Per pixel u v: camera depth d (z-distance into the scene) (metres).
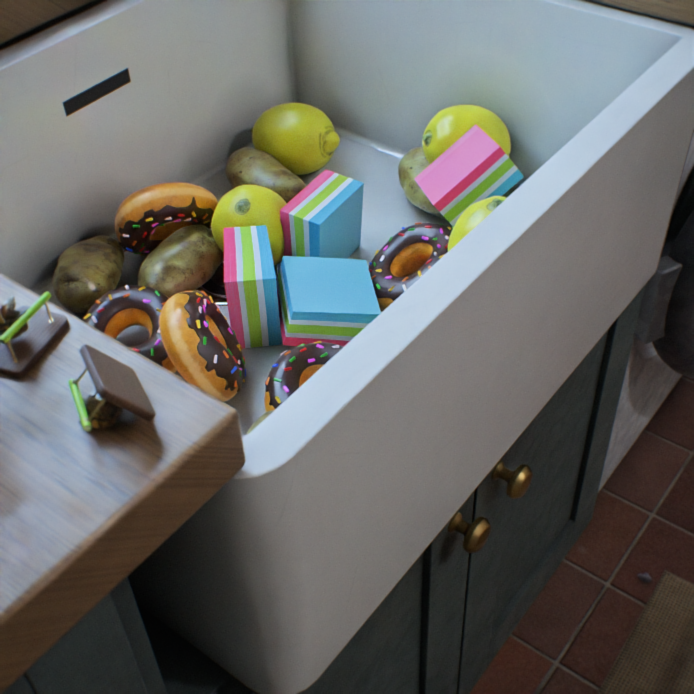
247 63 1.030
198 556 0.545
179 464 0.418
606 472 1.490
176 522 0.433
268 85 1.072
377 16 0.977
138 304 0.819
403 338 0.532
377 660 0.859
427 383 0.576
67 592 0.389
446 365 0.589
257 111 1.074
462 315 0.576
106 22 0.859
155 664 0.562
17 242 0.875
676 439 1.601
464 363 0.613
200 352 0.729
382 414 0.540
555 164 0.655
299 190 0.960
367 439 0.538
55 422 0.437
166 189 0.871
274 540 0.505
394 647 0.884
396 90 1.016
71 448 0.425
